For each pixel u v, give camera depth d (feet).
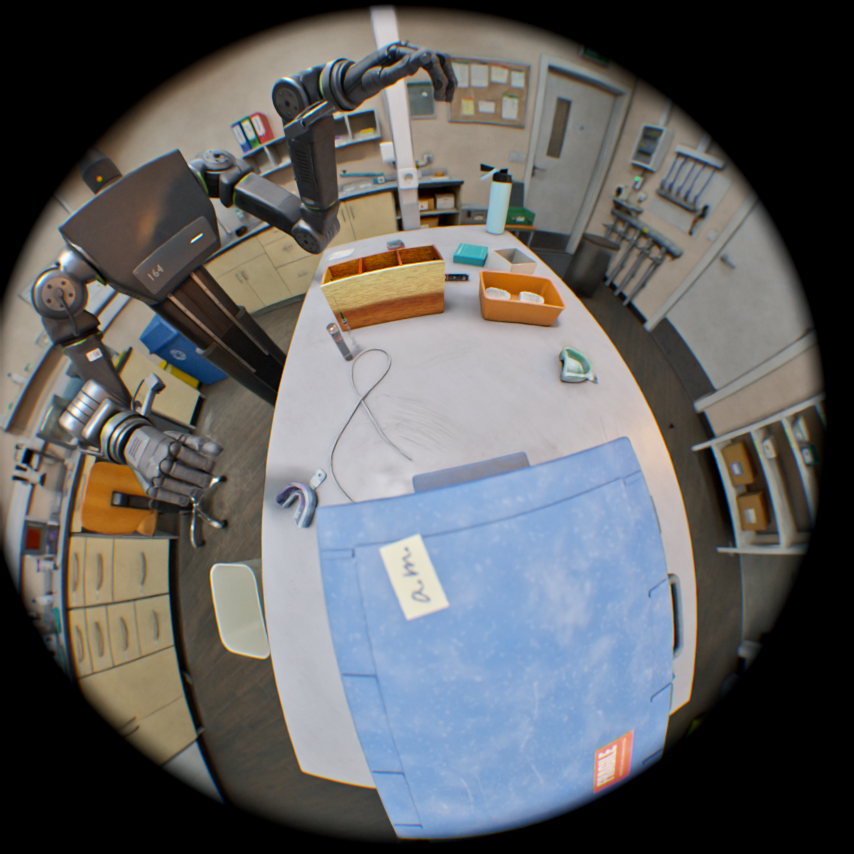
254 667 2.305
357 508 0.428
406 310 1.323
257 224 4.538
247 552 3.393
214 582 1.808
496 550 0.354
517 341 1.201
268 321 6.471
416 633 0.306
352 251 2.073
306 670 0.611
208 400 5.358
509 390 1.071
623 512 0.328
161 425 3.797
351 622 0.330
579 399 0.992
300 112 0.294
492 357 1.172
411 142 1.174
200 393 5.179
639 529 0.305
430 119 2.560
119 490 1.632
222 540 3.533
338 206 0.953
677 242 2.140
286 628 0.712
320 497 0.973
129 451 0.372
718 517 1.932
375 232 4.716
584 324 1.208
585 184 3.629
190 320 1.298
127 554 2.105
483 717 0.198
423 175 4.155
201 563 3.325
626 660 0.180
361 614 0.336
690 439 2.859
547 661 0.235
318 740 0.400
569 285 4.956
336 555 0.388
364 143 3.134
